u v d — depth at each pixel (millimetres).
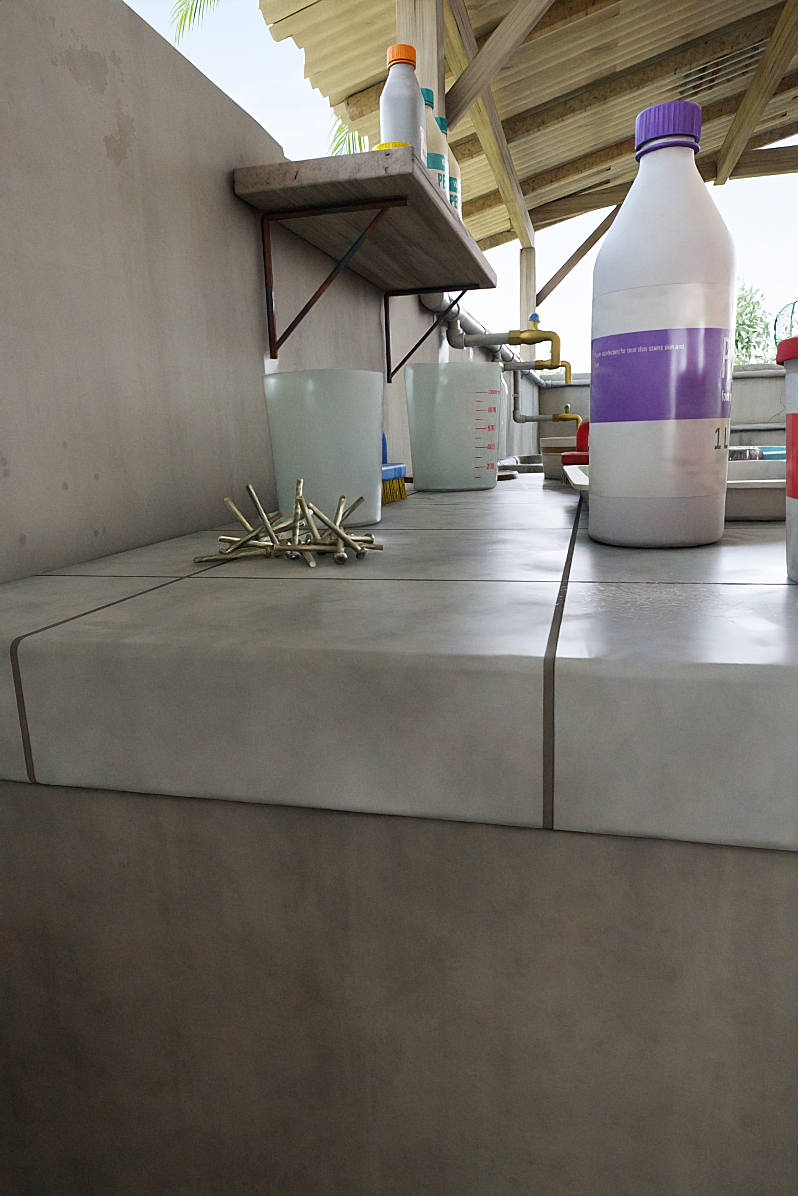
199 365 647
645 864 259
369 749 264
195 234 638
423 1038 295
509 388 2943
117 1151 348
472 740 254
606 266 438
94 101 507
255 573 418
